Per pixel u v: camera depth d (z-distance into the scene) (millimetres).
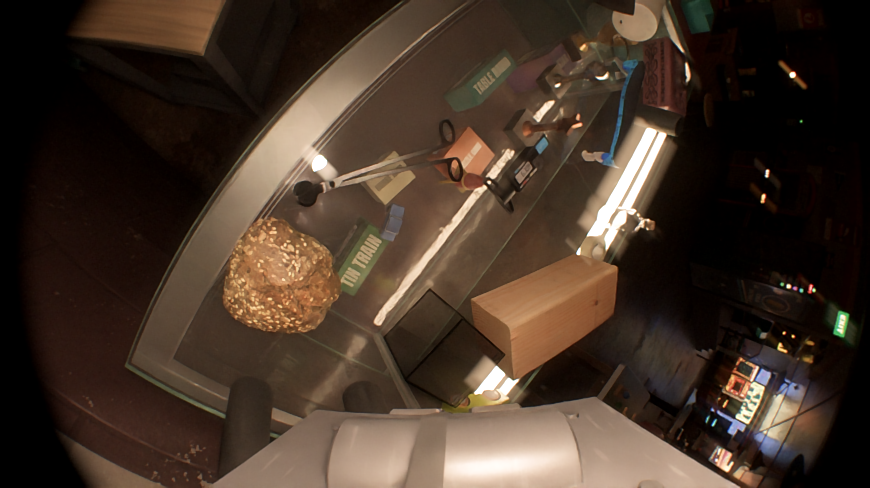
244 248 214
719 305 3391
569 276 382
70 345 143
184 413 225
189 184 800
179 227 547
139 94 644
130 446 137
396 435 66
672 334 3789
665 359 3974
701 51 615
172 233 501
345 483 54
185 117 767
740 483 3623
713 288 3255
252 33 642
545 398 2255
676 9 507
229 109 753
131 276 304
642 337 3052
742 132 3677
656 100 451
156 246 416
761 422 5360
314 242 255
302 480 57
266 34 714
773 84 4788
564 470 55
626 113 371
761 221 2941
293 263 232
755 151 3338
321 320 268
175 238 498
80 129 365
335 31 954
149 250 388
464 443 63
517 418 72
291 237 241
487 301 358
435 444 59
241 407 209
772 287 2262
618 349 2751
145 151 656
